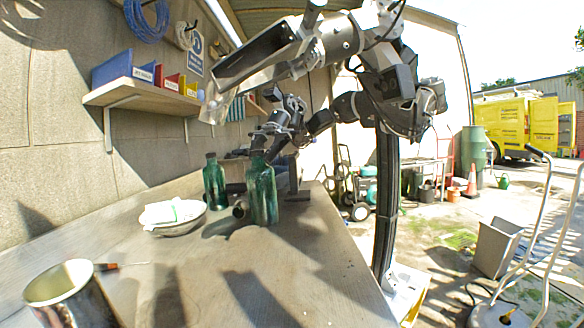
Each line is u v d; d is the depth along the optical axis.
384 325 0.157
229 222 0.516
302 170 2.240
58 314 0.063
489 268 0.802
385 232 0.596
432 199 2.344
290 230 0.449
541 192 1.527
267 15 1.478
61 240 0.198
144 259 0.307
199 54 0.934
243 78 0.157
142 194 0.488
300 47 0.146
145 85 0.344
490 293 0.661
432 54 2.589
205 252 0.358
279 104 0.534
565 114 1.896
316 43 0.162
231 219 0.537
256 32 1.832
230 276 0.283
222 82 0.163
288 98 0.540
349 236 0.388
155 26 0.468
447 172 2.880
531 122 2.447
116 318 0.117
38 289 0.070
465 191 2.298
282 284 0.262
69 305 0.073
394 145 0.548
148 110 0.535
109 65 0.288
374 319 0.170
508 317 0.397
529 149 0.464
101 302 0.105
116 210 0.372
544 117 2.068
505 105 3.136
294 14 1.464
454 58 2.564
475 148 2.330
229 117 1.034
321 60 0.175
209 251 0.363
